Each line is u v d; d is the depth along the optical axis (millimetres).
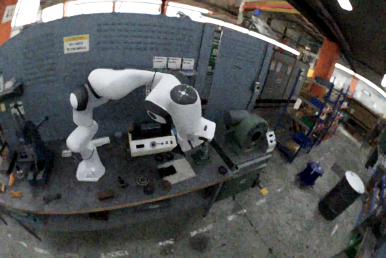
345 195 1359
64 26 637
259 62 1555
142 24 899
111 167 983
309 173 2095
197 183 1027
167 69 1099
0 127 591
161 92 406
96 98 552
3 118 571
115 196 806
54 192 662
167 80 447
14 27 3223
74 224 996
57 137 1016
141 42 972
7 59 401
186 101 363
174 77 455
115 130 1274
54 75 776
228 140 1566
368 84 4423
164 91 401
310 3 1242
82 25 708
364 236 570
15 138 740
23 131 536
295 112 2576
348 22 1199
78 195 723
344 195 1375
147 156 1156
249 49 1403
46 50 646
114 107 1157
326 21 1528
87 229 1015
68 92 900
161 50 1076
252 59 1491
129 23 855
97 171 858
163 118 416
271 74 4162
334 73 6244
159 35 1002
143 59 1056
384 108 3636
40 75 705
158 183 967
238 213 1696
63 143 1031
